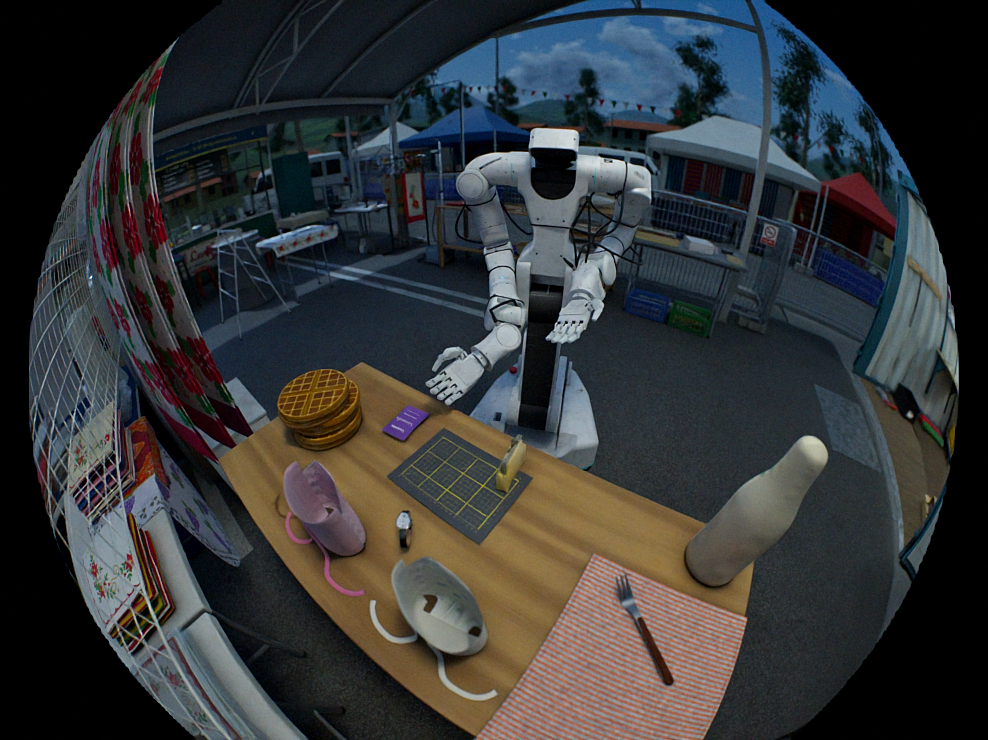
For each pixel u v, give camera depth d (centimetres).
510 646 38.5
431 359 237.1
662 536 51.4
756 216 223.6
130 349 59.4
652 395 202.8
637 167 72.7
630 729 26.1
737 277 263.9
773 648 73.3
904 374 170.0
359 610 41.8
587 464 129.3
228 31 85.3
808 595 85.9
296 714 63.5
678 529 52.2
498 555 50.6
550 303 103.1
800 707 38.8
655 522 53.9
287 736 23.4
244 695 27.0
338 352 247.2
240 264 302.3
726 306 284.9
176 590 38.3
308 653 84.8
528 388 119.2
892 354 178.3
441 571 37.3
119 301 45.0
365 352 246.3
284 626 91.4
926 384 141.3
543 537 53.1
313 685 75.0
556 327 78.5
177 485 76.4
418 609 42.7
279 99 246.8
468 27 228.4
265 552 115.7
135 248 41.9
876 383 204.1
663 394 203.5
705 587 42.5
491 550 51.3
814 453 26.4
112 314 54.5
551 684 33.3
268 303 342.6
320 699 71.1
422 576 40.6
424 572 40.0
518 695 32.3
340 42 190.4
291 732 24.4
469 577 47.4
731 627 35.5
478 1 179.0
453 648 38.1
